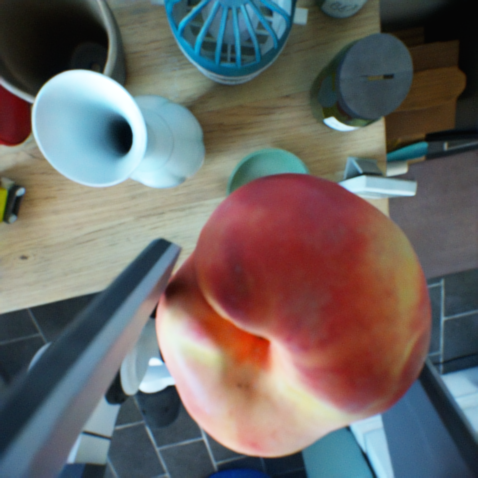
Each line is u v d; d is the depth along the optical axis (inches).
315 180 3.06
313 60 12.72
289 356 2.47
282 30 10.04
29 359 46.40
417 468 2.80
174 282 3.42
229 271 2.40
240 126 13.30
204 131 13.24
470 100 24.23
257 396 2.79
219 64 9.42
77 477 14.43
